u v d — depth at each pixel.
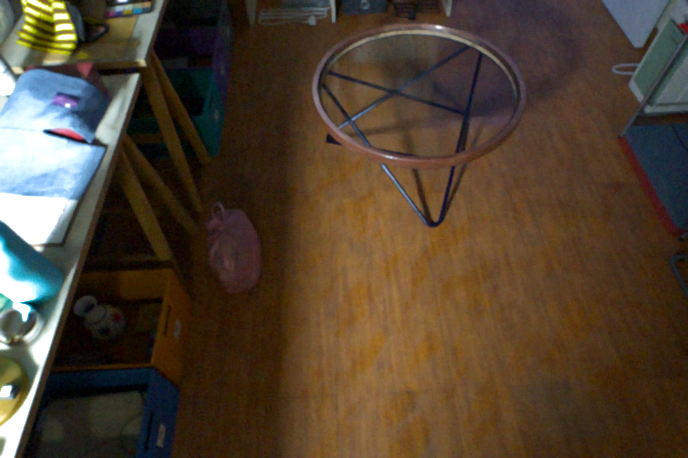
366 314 1.644
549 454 1.370
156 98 1.540
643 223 1.822
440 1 2.774
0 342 0.801
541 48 2.480
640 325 1.586
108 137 1.123
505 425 1.420
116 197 1.991
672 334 1.564
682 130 1.970
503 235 1.813
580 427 1.409
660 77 1.799
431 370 1.523
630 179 1.950
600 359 1.525
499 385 1.488
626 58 2.408
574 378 1.493
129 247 1.841
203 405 1.484
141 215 1.400
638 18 2.398
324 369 1.537
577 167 1.998
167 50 2.354
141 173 1.425
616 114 2.175
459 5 2.742
